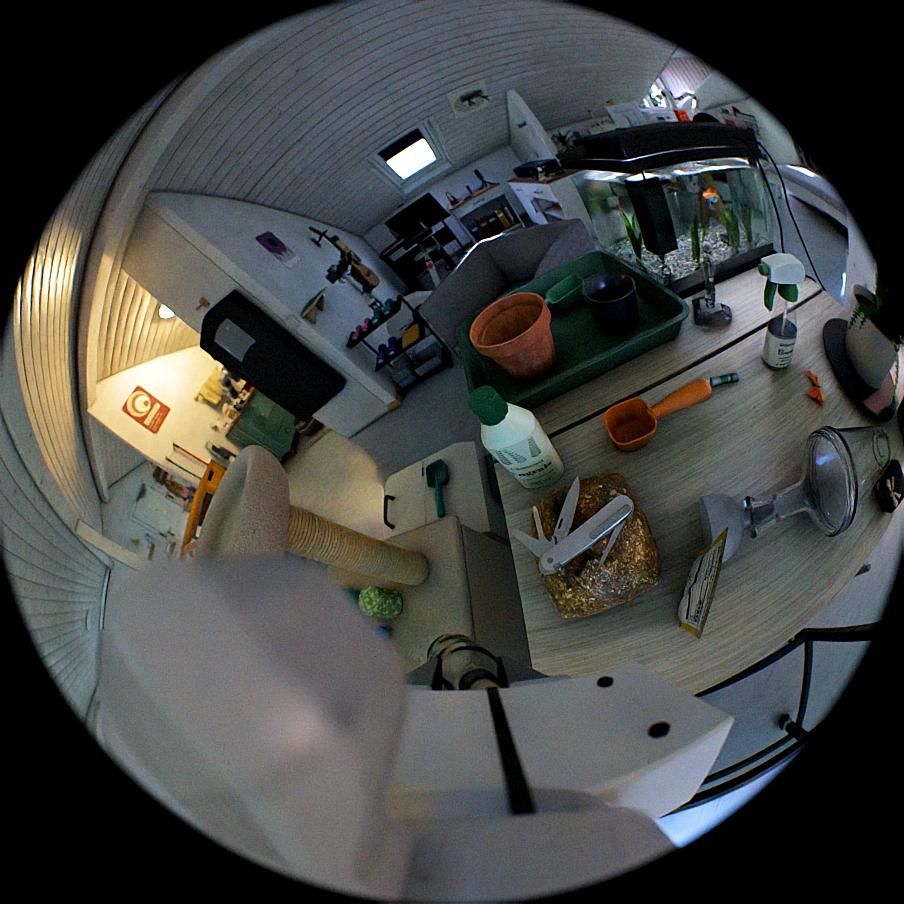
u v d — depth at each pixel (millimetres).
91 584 1235
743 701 306
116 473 2859
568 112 1655
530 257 1233
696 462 293
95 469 1882
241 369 1724
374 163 1967
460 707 68
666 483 310
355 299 2451
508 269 1382
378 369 2143
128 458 3043
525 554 384
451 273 1381
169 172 500
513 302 506
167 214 723
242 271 1281
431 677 108
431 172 2599
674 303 359
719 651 165
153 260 918
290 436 3334
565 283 562
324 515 2264
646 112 1280
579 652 271
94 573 1398
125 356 1587
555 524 296
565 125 1989
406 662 555
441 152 2229
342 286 2331
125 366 1688
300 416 2174
